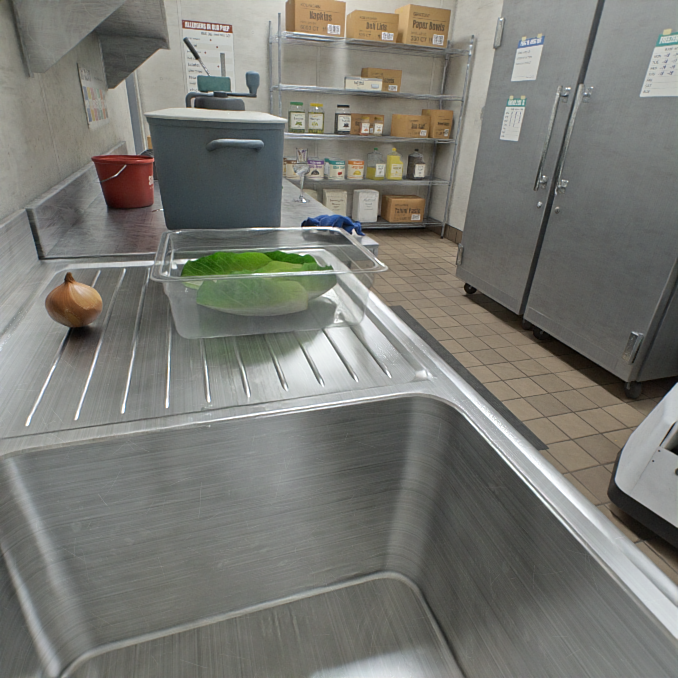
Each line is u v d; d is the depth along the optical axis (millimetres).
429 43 4056
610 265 2095
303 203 1565
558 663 383
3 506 416
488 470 461
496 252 2871
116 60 2038
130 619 537
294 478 525
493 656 471
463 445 501
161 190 1096
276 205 1151
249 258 781
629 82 1924
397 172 4510
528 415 2026
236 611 586
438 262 4102
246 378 547
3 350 584
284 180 2050
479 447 473
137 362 573
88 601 507
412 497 588
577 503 385
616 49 1966
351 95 4434
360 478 557
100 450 436
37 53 978
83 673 517
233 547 540
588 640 351
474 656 505
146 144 4094
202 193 1032
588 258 2207
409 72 4501
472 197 3058
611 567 331
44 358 571
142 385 527
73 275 844
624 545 347
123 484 459
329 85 4334
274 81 4179
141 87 3895
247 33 3952
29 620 460
